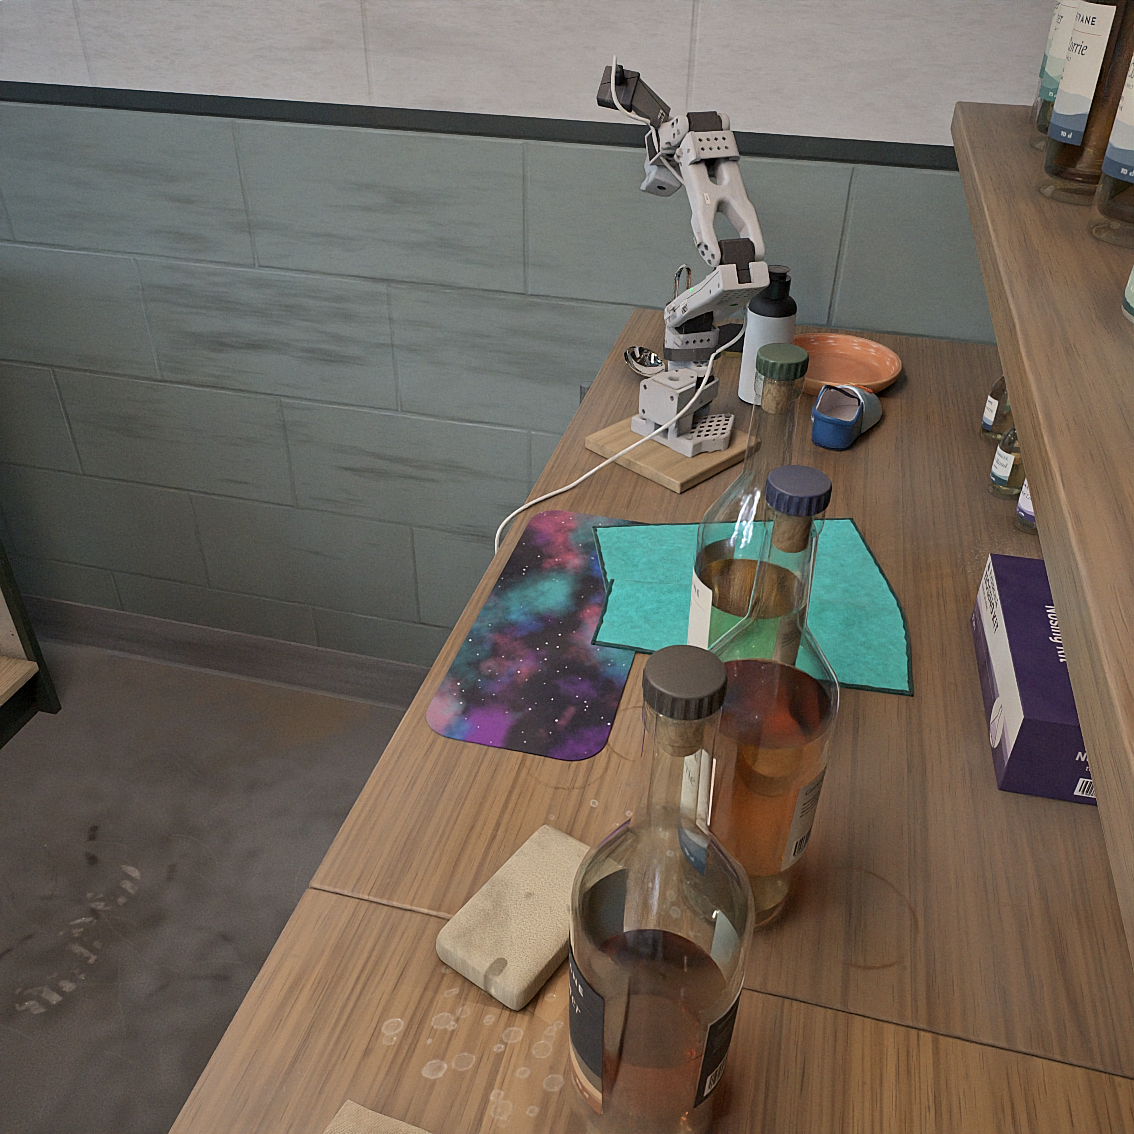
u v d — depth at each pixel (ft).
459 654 2.732
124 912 5.611
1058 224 2.540
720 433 3.573
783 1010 1.908
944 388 4.150
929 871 2.174
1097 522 1.401
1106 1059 1.839
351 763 6.546
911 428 3.856
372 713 6.927
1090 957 2.009
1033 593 2.609
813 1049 1.847
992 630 2.613
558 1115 1.745
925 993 1.941
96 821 6.131
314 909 2.076
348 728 6.806
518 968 1.891
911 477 3.552
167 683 7.148
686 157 3.252
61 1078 4.853
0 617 6.449
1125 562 1.322
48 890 5.723
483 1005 1.909
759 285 3.190
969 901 2.113
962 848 2.226
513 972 1.885
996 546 3.203
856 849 2.220
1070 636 1.308
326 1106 1.752
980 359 4.394
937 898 2.118
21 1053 4.951
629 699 2.603
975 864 2.191
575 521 3.281
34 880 5.777
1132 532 1.381
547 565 3.077
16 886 5.742
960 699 2.619
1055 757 2.276
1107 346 1.908
